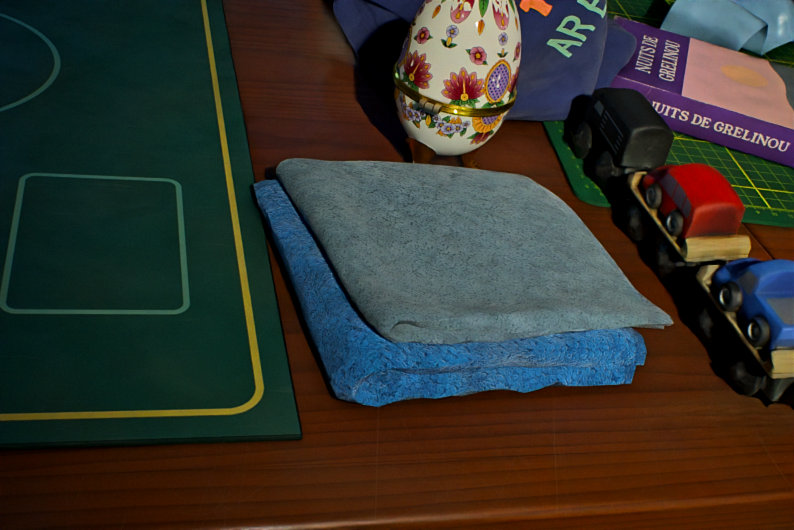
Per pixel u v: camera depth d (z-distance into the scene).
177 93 0.488
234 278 0.375
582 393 0.363
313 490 0.301
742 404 0.376
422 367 0.330
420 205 0.406
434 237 0.388
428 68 0.426
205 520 0.284
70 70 0.486
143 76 0.496
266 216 0.401
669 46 0.616
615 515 0.322
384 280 0.350
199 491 0.292
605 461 0.336
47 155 0.419
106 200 0.400
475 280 0.369
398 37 0.572
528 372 0.353
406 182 0.419
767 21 0.722
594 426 0.350
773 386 0.365
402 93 0.443
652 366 0.385
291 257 0.373
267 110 0.498
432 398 0.339
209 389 0.324
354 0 0.583
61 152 0.423
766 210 0.508
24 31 0.511
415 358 0.330
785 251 0.482
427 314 0.327
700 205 0.406
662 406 0.366
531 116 0.533
